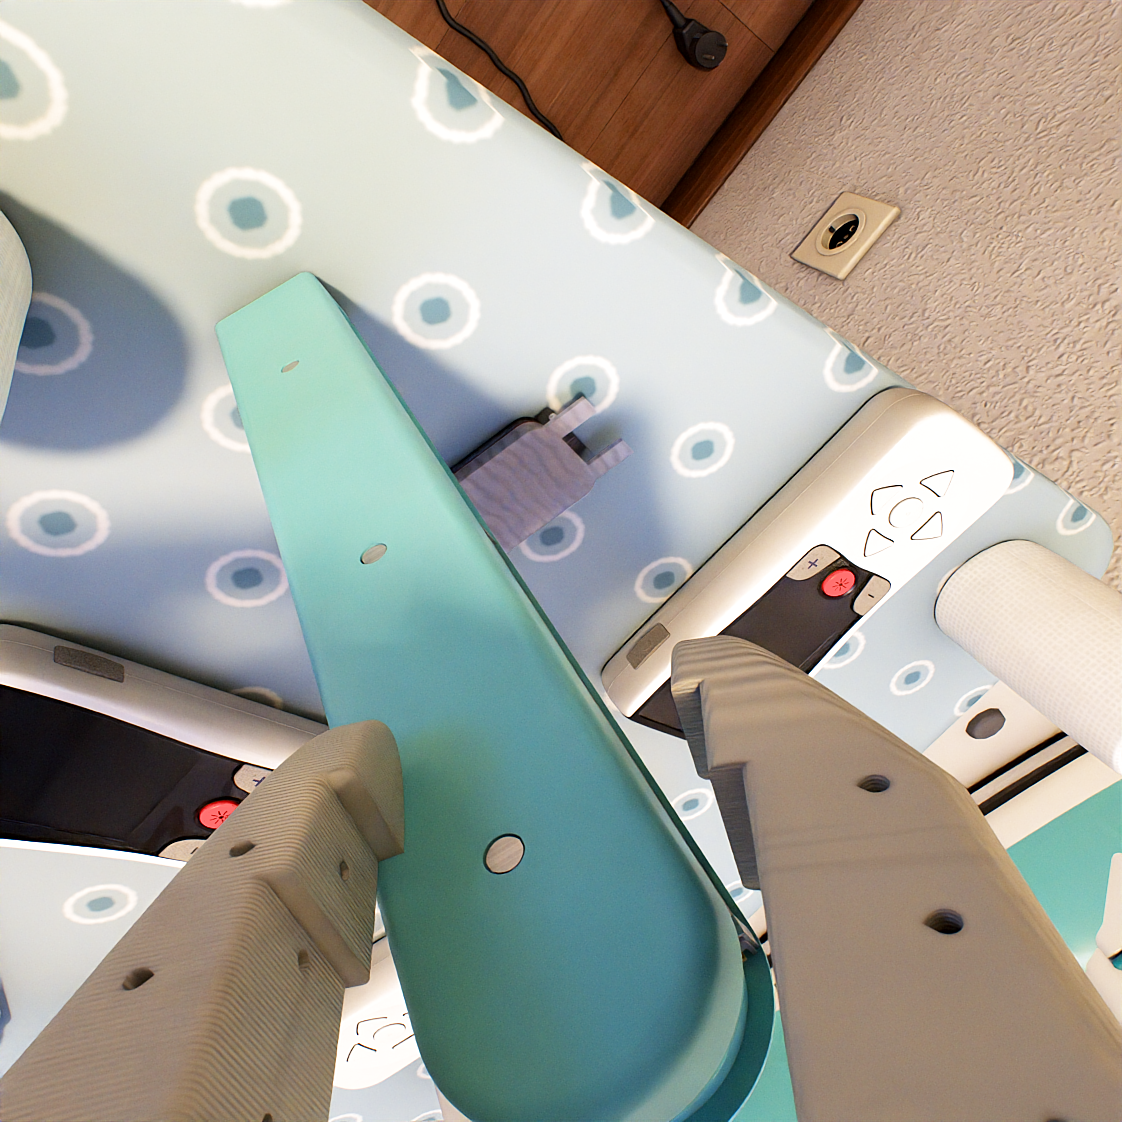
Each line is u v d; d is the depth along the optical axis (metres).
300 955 0.063
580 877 0.067
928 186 0.842
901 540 0.263
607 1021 0.059
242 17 0.161
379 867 0.075
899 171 0.876
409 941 0.069
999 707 0.410
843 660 0.318
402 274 0.194
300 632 0.237
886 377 0.256
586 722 0.077
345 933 0.066
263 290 0.187
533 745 0.077
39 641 0.206
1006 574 0.298
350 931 0.066
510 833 0.072
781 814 0.054
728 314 0.225
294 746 0.236
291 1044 0.058
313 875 0.063
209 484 0.206
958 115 0.848
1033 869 0.409
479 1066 0.061
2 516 0.195
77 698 0.202
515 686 0.082
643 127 1.072
